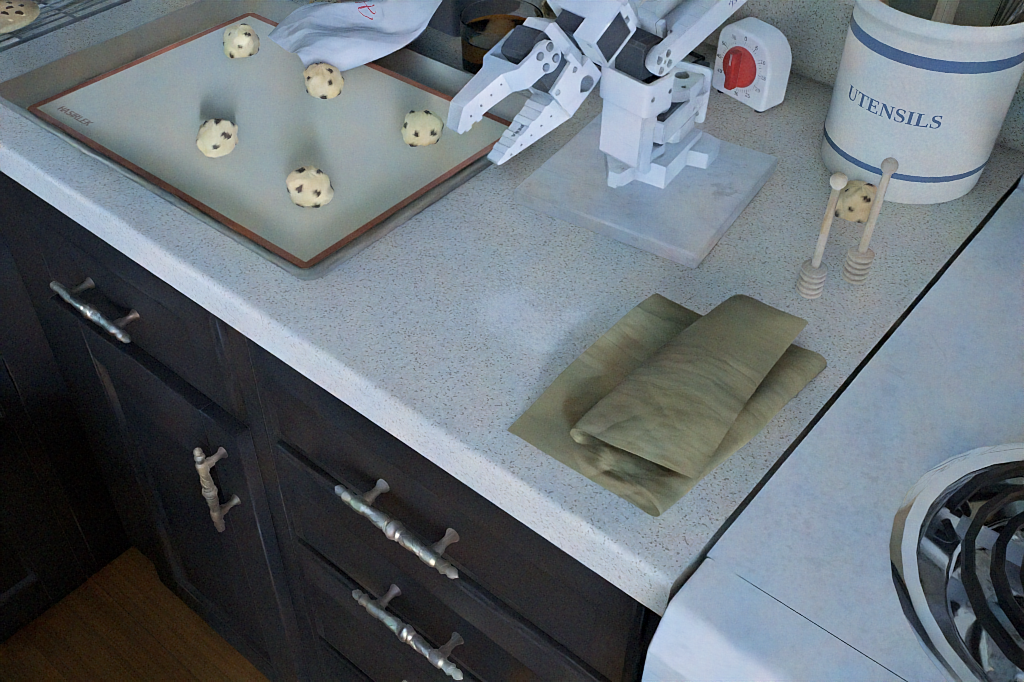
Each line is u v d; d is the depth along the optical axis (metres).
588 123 0.989
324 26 1.061
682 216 0.849
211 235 0.851
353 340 0.756
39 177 0.928
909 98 0.821
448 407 0.706
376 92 1.021
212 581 1.333
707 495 0.649
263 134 0.961
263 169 0.917
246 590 1.267
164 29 1.101
